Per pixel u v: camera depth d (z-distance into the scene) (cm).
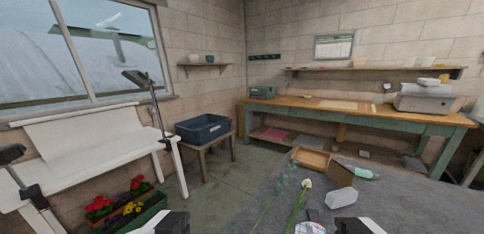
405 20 168.4
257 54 271.1
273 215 53.1
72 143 119.5
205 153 247.6
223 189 174.7
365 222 7.2
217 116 214.5
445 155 141.8
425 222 49.5
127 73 100.5
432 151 192.4
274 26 241.0
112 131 139.1
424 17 160.9
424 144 187.1
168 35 166.8
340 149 212.0
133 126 151.5
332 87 226.9
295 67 231.7
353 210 54.2
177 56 179.4
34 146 108.6
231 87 267.7
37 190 78.3
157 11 154.8
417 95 147.0
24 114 105.4
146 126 165.6
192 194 169.0
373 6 177.6
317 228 47.1
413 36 169.2
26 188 78.8
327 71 223.5
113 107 136.0
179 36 176.7
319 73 229.8
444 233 46.2
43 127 108.2
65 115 114.0
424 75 174.5
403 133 201.5
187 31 183.3
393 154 197.2
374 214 52.5
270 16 239.2
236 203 156.3
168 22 164.2
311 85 241.2
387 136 211.6
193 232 129.8
